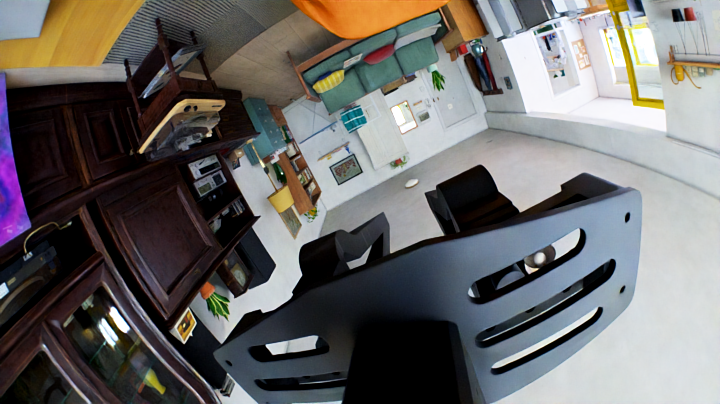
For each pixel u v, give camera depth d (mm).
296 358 62
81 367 262
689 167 907
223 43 1309
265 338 61
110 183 647
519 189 2677
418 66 2903
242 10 1096
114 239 659
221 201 1976
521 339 53
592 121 2286
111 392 338
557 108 3786
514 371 57
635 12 992
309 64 2314
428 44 2765
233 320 1724
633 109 2510
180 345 878
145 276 771
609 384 656
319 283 54
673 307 610
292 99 4630
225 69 1714
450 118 5313
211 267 1282
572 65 3559
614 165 1931
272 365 65
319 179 5544
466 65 4927
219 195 1834
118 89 724
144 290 750
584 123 2378
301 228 3999
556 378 907
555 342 55
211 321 1486
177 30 823
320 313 55
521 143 3761
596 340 908
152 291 782
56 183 333
